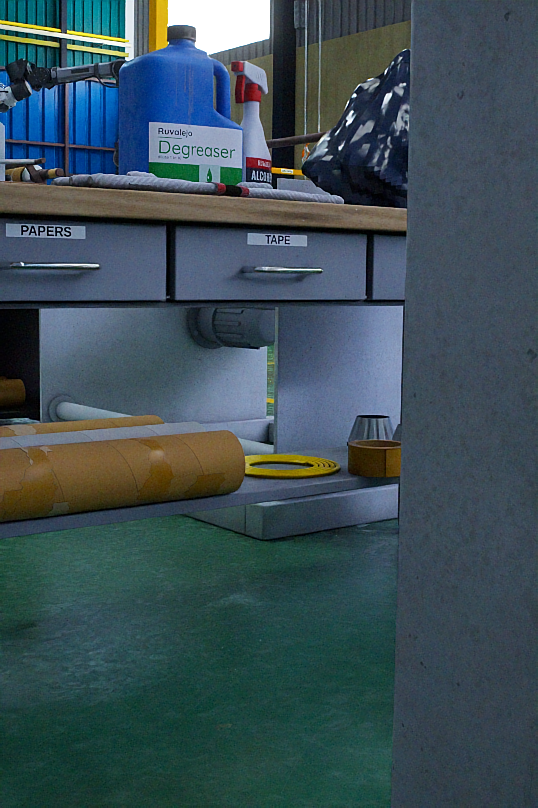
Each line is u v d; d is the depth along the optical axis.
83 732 1.233
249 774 1.134
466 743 0.442
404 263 1.773
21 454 1.422
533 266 0.402
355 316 2.273
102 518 1.509
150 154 1.691
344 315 2.254
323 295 1.677
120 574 1.896
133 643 1.539
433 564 0.452
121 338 3.142
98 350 3.101
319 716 1.289
